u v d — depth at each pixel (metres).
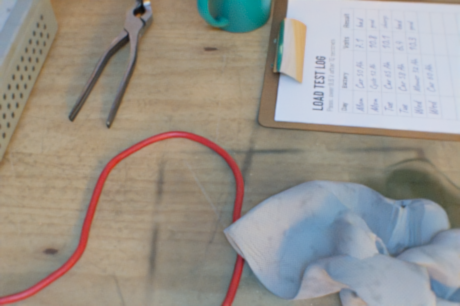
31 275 0.522
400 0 0.739
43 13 0.675
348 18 0.719
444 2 0.733
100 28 0.734
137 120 0.634
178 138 0.616
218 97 0.651
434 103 0.625
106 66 0.690
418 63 0.664
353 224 0.477
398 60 0.669
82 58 0.700
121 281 0.515
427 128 0.604
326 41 0.694
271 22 0.728
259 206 0.519
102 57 0.674
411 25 0.706
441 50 0.676
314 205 0.513
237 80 0.666
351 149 0.596
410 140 0.601
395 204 0.513
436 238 0.489
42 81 0.678
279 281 0.504
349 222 0.482
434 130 0.602
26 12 0.633
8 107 0.601
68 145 0.616
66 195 0.576
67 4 0.768
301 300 0.497
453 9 0.721
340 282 0.451
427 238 0.505
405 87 0.642
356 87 0.645
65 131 0.628
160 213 0.558
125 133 0.623
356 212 0.536
